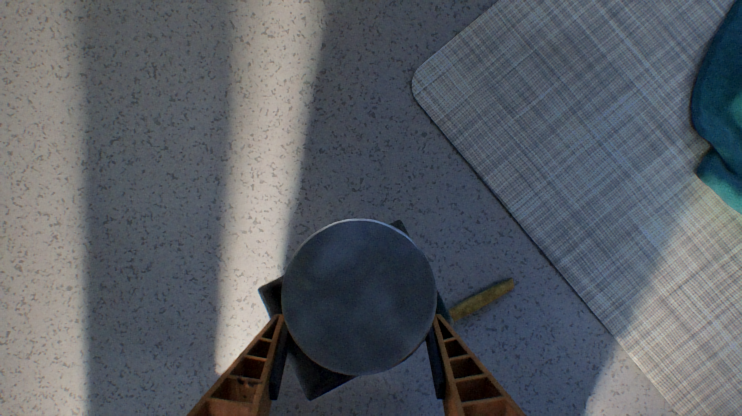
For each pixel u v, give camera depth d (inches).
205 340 13.91
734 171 13.35
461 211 13.82
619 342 13.61
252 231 13.93
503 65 13.78
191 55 14.04
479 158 13.76
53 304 14.01
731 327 13.55
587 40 13.74
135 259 13.99
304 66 13.97
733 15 13.56
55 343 14.00
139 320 13.96
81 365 13.97
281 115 13.96
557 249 13.68
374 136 13.90
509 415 4.97
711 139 13.19
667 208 13.63
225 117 13.99
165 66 14.05
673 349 13.57
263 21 14.01
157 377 13.93
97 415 13.94
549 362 13.71
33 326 14.02
